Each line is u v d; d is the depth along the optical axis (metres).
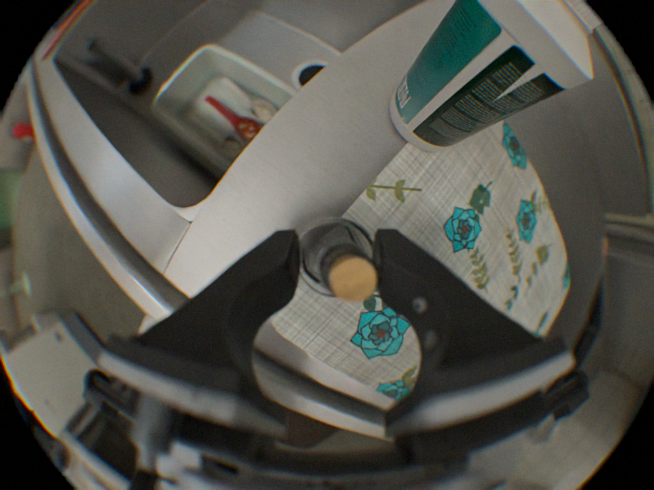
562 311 0.246
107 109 0.193
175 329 0.050
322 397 0.178
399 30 0.153
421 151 0.171
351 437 1.198
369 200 0.172
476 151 0.178
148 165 0.180
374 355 0.192
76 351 0.627
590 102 0.129
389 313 0.187
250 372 0.059
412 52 0.158
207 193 0.279
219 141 0.397
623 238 0.212
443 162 0.175
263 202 0.164
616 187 0.171
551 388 0.477
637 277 0.150
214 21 0.353
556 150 0.198
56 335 0.535
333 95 0.158
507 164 0.185
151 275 0.152
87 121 0.120
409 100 0.124
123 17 0.153
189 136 0.312
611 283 0.271
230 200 0.160
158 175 0.183
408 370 0.201
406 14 0.149
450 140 0.134
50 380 0.305
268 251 0.081
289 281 0.083
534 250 0.206
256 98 0.410
